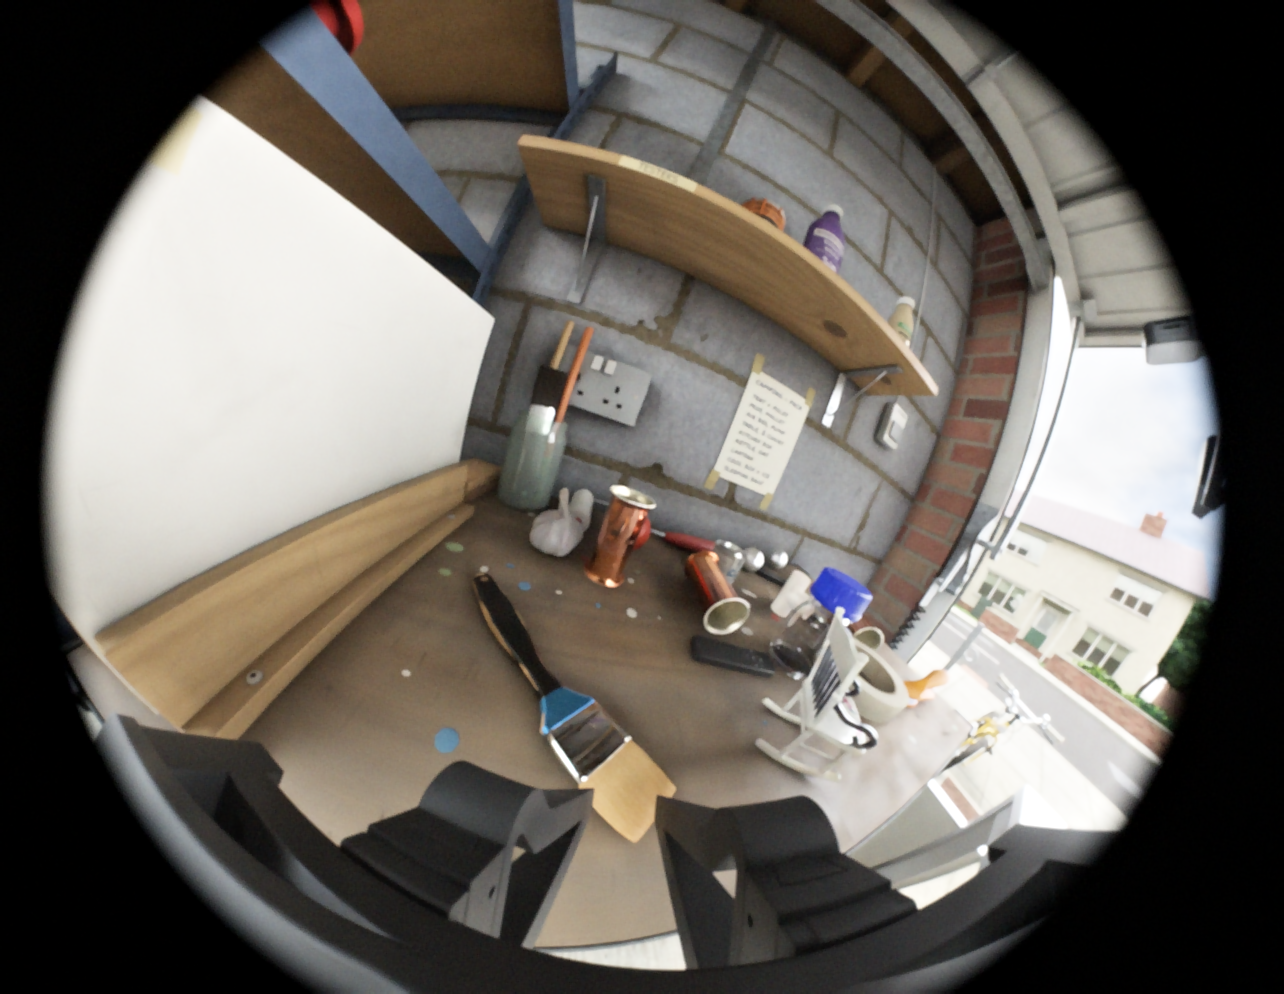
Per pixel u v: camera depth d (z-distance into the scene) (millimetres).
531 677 120
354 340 81
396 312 99
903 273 326
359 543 114
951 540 407
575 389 346
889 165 217
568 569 247
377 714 67
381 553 137
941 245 288
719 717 135
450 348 165
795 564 541
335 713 56
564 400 332
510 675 122
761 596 330
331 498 97
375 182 101
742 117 205
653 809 71
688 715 133
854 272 331
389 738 62
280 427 58
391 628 109
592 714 110
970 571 352
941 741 108
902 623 471
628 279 328
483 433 383
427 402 164
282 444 60
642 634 196
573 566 255
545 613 181
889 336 235
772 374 396
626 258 315
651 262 320
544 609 184
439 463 211
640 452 421
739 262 258
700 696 150
